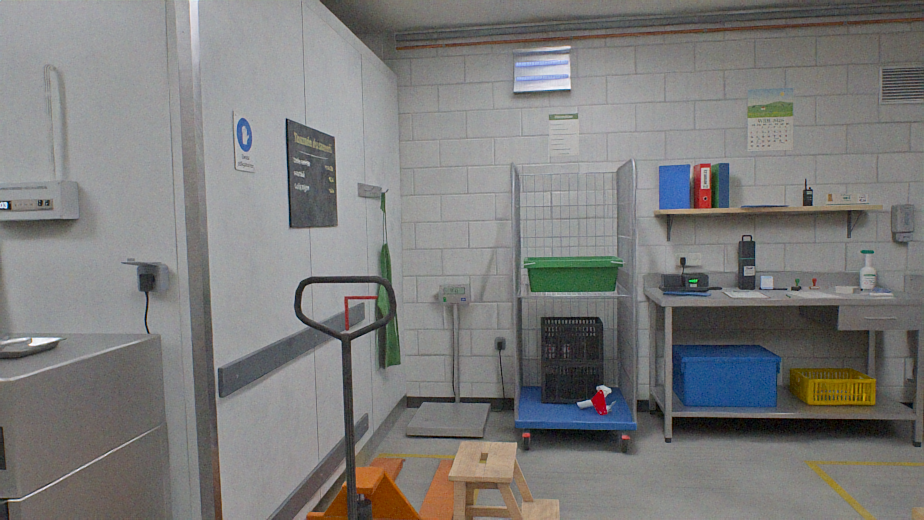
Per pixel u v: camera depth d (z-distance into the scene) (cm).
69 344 179.1
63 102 198.9
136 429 182.2
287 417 259.9
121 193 198.2
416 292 474.1
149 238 198.0
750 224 438.1
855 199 410.1
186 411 200.4
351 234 349.8
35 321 205.7
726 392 395.8
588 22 438.1
